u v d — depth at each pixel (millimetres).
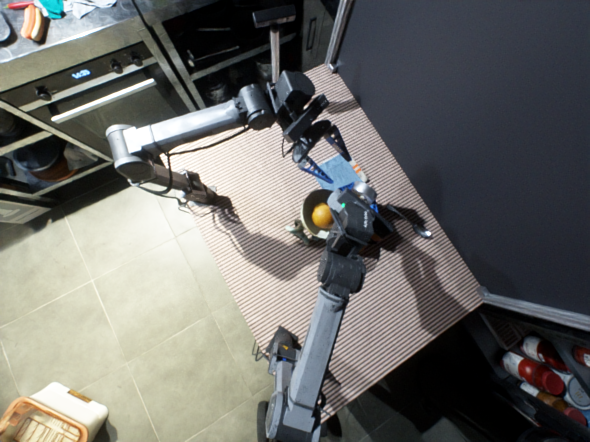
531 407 1324
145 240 1510
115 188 1557
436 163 747
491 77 497
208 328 1442
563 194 488
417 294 830
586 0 346
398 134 835
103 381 1349
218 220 825
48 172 1348
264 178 867
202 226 817
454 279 850
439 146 703
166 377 1376
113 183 1562
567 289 580
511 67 459
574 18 363
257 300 786
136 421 1326
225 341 1437
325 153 904
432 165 766
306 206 690
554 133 452
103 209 1526
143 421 1328
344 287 349
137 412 1334
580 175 449
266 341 764
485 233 714
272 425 346
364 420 1413
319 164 894
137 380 1363
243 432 1355
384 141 926
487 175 615
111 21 812
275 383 522
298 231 694
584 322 557
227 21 1240
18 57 763
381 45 708
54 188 1383
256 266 806
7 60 757
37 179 1357
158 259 1494
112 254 1479
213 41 1211
